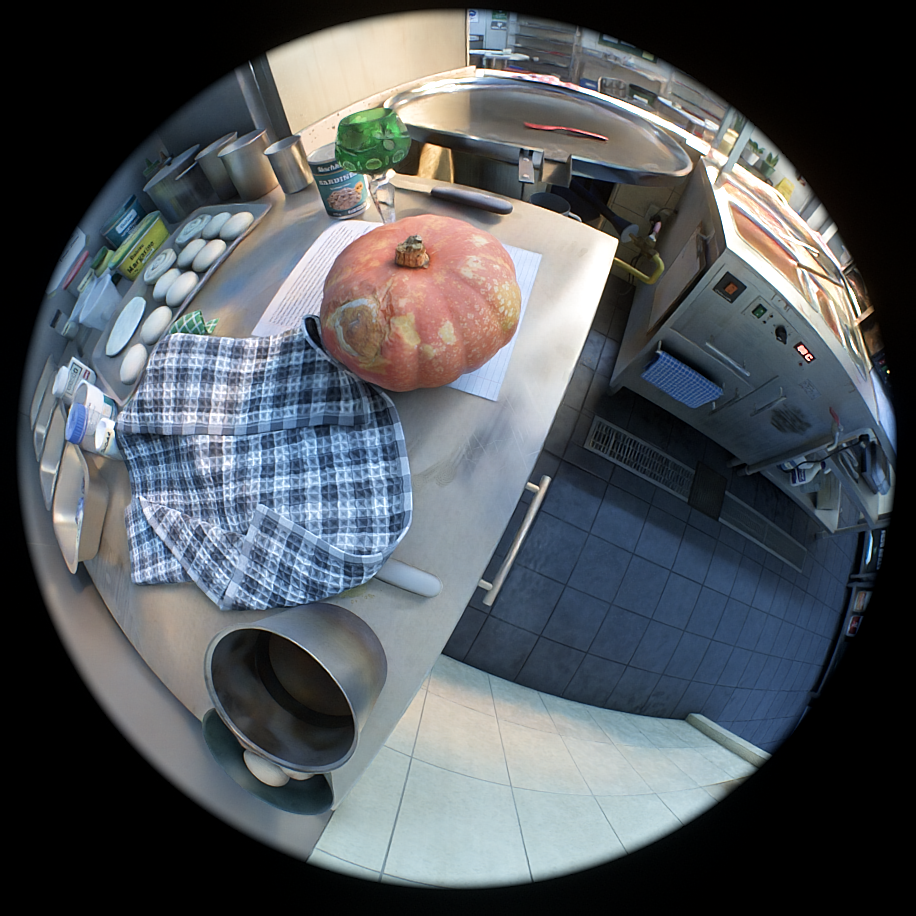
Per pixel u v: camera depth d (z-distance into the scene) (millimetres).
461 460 292
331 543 260
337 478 286
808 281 411
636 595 1027
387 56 357
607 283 1364
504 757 480
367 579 249
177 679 227
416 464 292
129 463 275
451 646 1002
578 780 413
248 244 380
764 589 982
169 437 275
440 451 294
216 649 157
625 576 1047
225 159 300
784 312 412
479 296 230
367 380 261
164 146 328
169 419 258
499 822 257
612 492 1124
